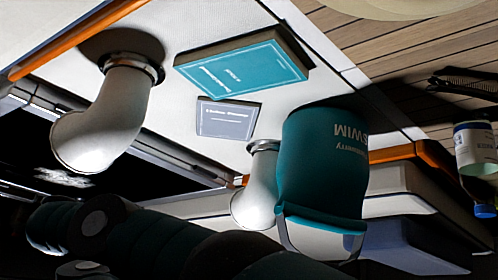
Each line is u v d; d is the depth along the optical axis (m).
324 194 0.821
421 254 1.182
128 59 0.785
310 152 0.837
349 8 0.625
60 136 0.762
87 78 0.877
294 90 0.851
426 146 1.006
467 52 0.701
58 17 0.538
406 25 0.656
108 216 0.097
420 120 0.916
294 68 0.745
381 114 0.909
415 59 0.729
